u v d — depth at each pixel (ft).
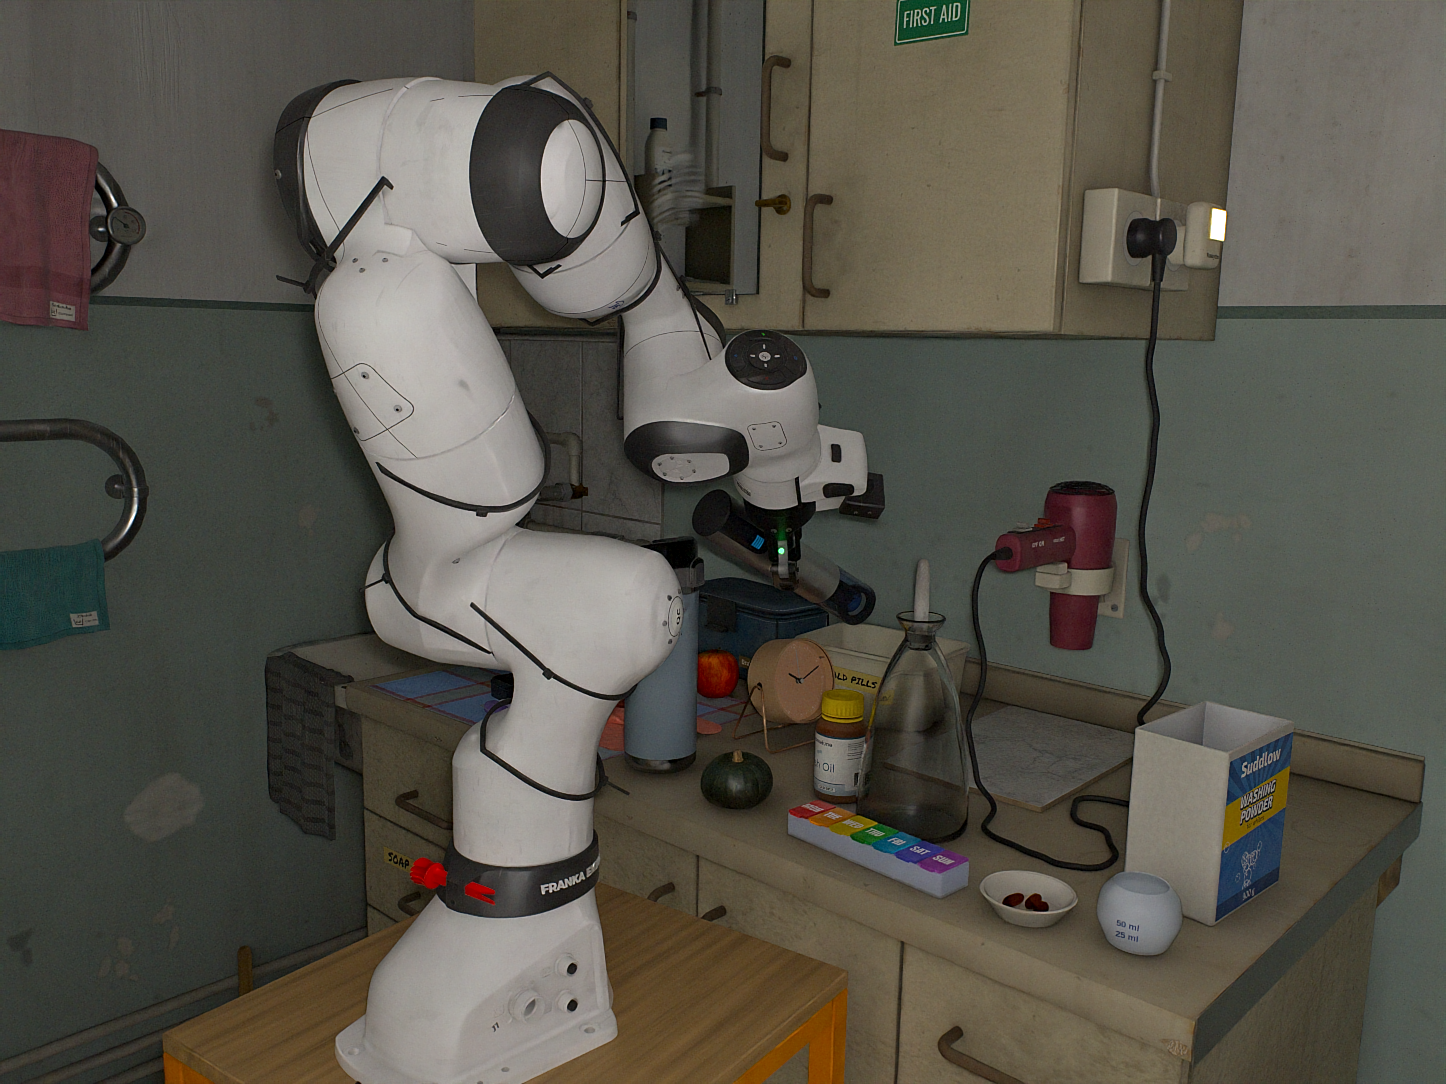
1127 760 4.537
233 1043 3.015
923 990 3.422
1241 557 4.563
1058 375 4.996
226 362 6.677
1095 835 3.864
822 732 4.068
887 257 4.026
